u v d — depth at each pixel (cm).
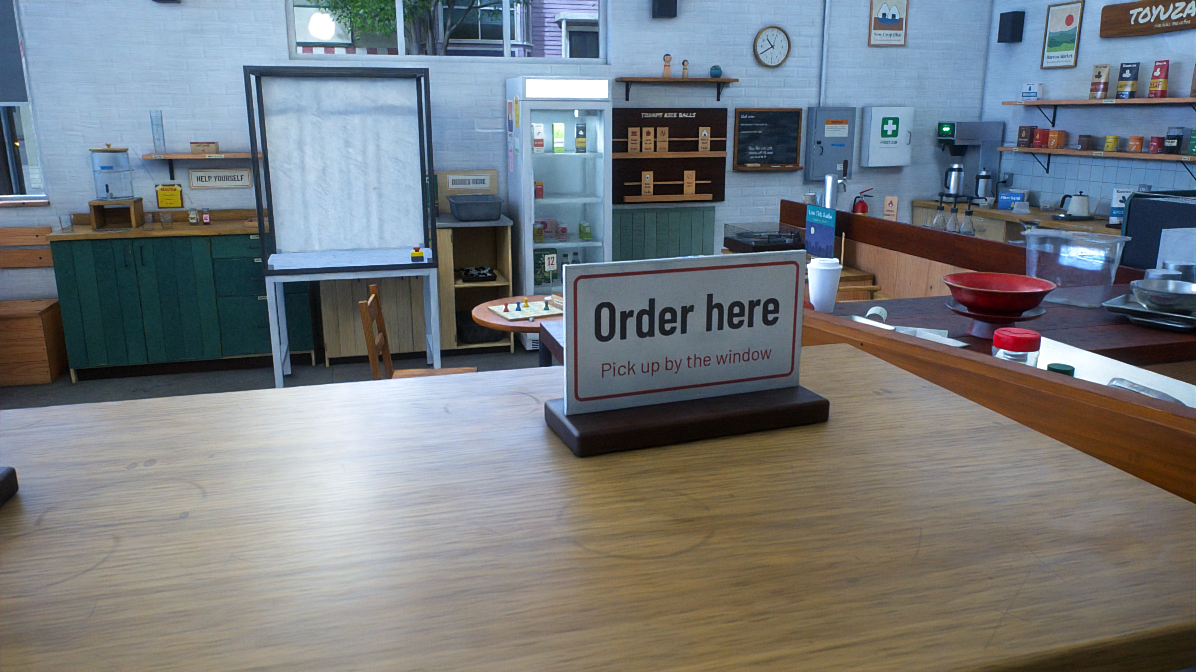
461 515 44.5
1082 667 33.7
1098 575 38.7
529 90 549.7
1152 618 35.4
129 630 34.6
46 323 527.8
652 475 49.4
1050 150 616.2
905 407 60.8
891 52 679.2
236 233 530.8
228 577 38.5
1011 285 223.5
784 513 44.7
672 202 656.7
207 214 569.2
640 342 55.2
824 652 33.1
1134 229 323.5
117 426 57.2
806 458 51.8
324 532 42.7
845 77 673.4
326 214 530.7
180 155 539.5
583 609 36.0
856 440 54.7
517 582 38.1
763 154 668.6
